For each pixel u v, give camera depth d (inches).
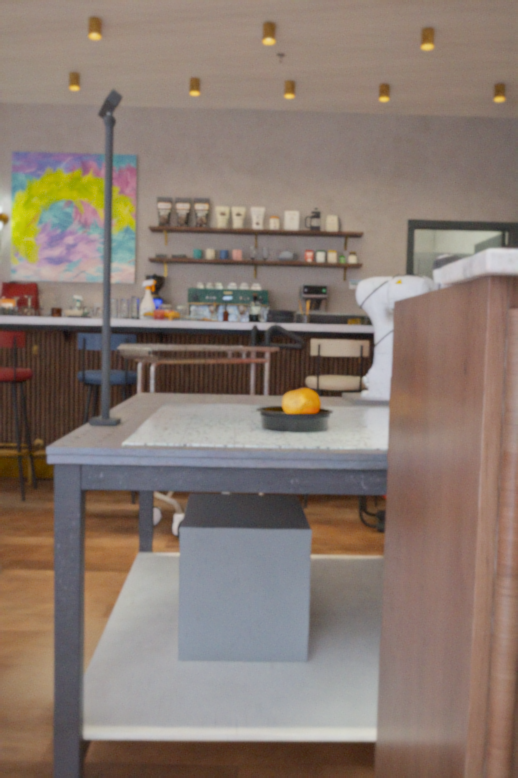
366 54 222.08
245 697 60.18
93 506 166.74
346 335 187.87
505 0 184.28
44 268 280.24
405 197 281.81
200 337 196.25
